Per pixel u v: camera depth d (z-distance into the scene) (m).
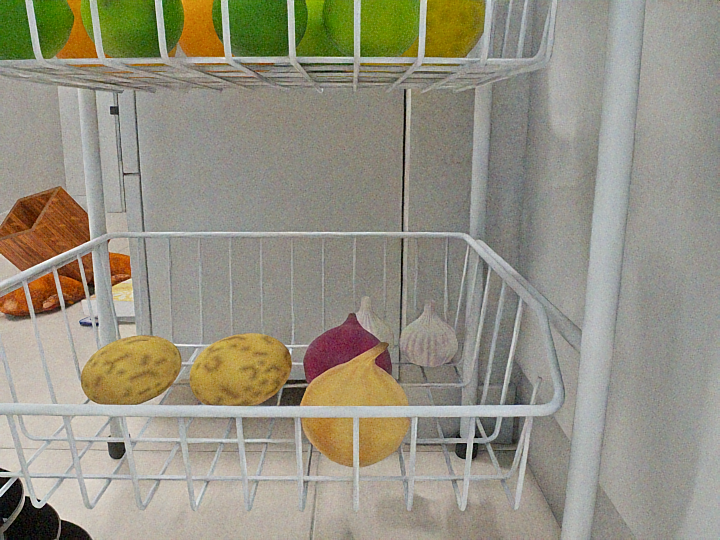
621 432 0.382
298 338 0.701
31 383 0.812
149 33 0.306
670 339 0.323
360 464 0.364
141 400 0.445
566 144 0.484
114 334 0.608
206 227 0.670
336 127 0.648
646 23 0.347
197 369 0.434
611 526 0.416
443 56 0.385
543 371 0.542
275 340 0.457
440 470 0.614
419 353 0.513
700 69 0.292
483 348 0.651
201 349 0.702
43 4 0.307
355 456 0.318
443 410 0.306
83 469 0.609
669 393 0.323
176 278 0.683
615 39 0.262
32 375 0.838
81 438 0.404
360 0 0.271
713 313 0.283
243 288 0.687
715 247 0.281
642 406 0.354
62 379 0.826
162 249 0.675
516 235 0.624
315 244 0.676
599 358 0.293
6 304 1.058
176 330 0.697
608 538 0.421
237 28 0.307
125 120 0.645
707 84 0.286
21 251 1.162
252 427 0.701
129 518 0.533
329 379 0.369
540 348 0.552
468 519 0.536
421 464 0.626
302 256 0.679
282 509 0.550
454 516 0.541
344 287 0.688
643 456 0.351
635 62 0.262
